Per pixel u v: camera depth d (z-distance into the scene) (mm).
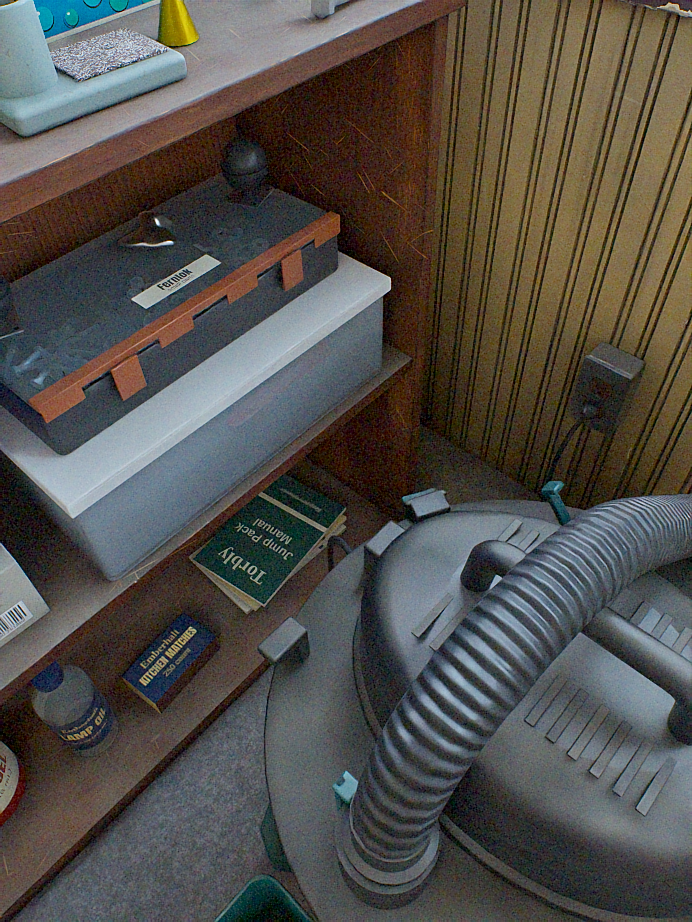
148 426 635
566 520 692
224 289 655
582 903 506
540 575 417
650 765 454
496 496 1284
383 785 417
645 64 742
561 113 836
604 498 1169
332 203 819
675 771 451
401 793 411
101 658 1022
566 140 851
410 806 412
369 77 678
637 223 851
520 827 465
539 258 981
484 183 968
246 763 996
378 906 515
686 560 706
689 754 457
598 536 435
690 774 451
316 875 536
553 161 879
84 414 604
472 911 518
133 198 800
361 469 1144
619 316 949
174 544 714
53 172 408
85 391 592
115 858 923
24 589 628
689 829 437
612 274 914
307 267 734
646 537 456
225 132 849
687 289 856
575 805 447
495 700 397
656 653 440
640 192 826
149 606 1074
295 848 549
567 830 446
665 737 464
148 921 878
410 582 551
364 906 522
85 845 929
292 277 710
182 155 820
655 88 750
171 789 976
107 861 921
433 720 398
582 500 1215
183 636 1002
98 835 942
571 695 483
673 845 434
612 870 446
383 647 531
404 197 737
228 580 1072
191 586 1095
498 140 914
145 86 453
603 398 983
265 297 707
